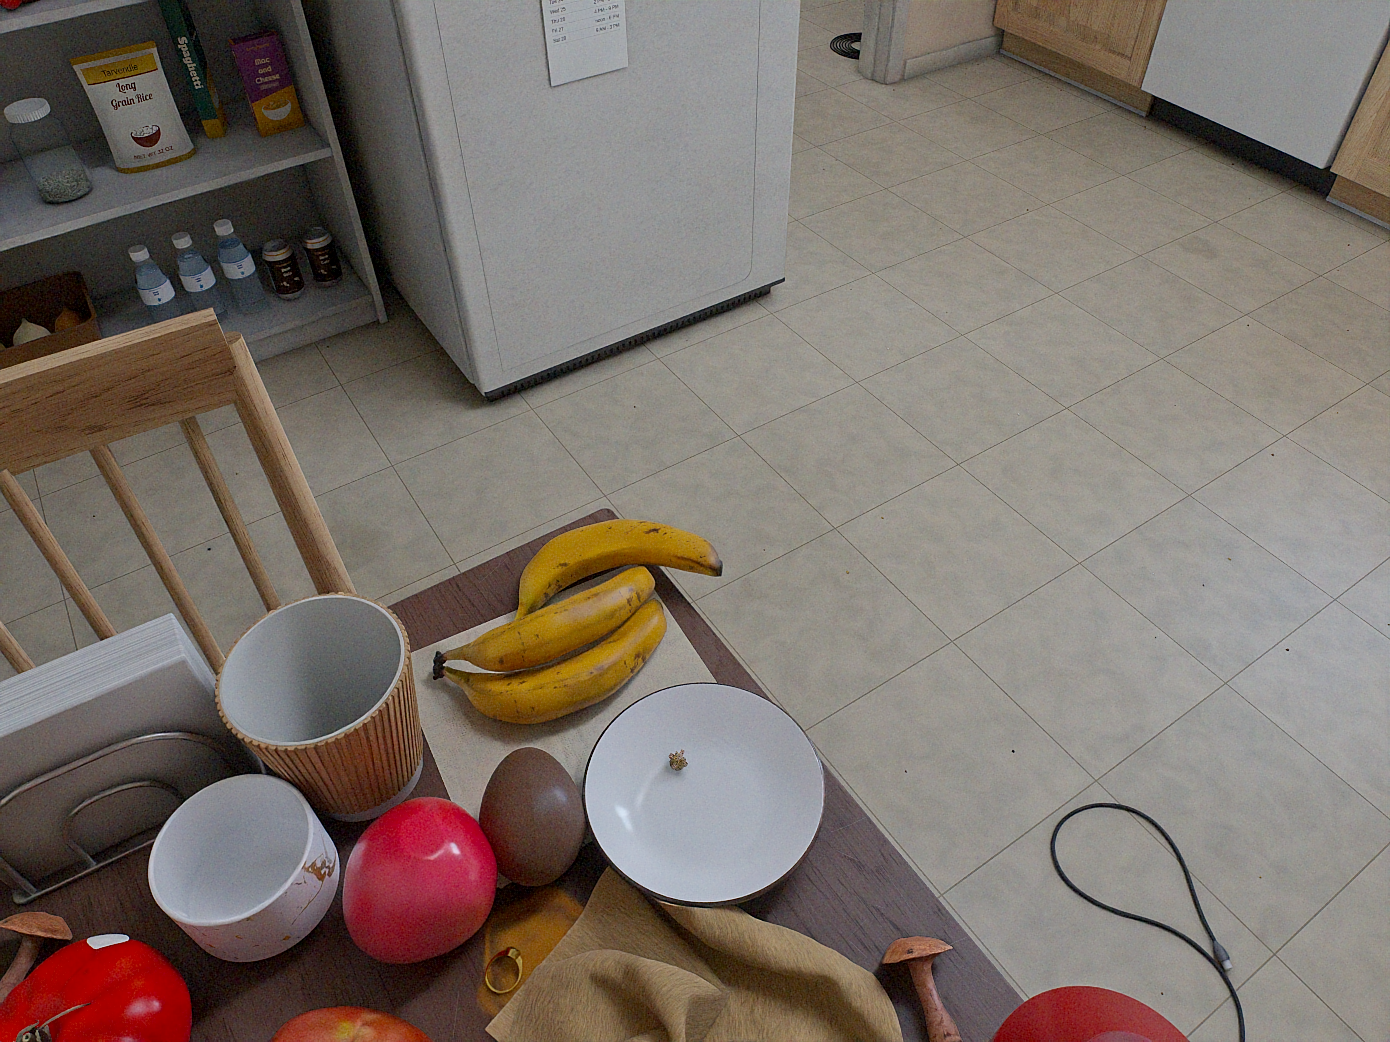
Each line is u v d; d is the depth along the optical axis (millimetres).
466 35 1505
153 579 1702
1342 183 2542
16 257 2034
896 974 515
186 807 515
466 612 689
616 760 581
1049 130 2887
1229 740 1455
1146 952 1242
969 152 2788
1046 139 2845
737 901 513
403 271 2123
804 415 1987
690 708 604
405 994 511
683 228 1986
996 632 1603
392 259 2168
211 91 1919
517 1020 498
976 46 3234
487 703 609
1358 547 1722
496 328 1880
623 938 523
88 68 1731
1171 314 2224
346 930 534
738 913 514
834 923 535
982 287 2304
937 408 1998
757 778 587
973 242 2445
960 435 1940
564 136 1708
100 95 1761
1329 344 2141
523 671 618
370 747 519
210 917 529
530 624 604
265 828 560
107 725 506
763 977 514
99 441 736
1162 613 1625
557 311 1937
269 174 2228
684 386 2056
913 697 1518
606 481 1860
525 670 619
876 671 1552
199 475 1886
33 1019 443
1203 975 1220
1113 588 1664
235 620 1637
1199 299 2265
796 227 2503
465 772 601
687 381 2068
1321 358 2106
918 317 2221
